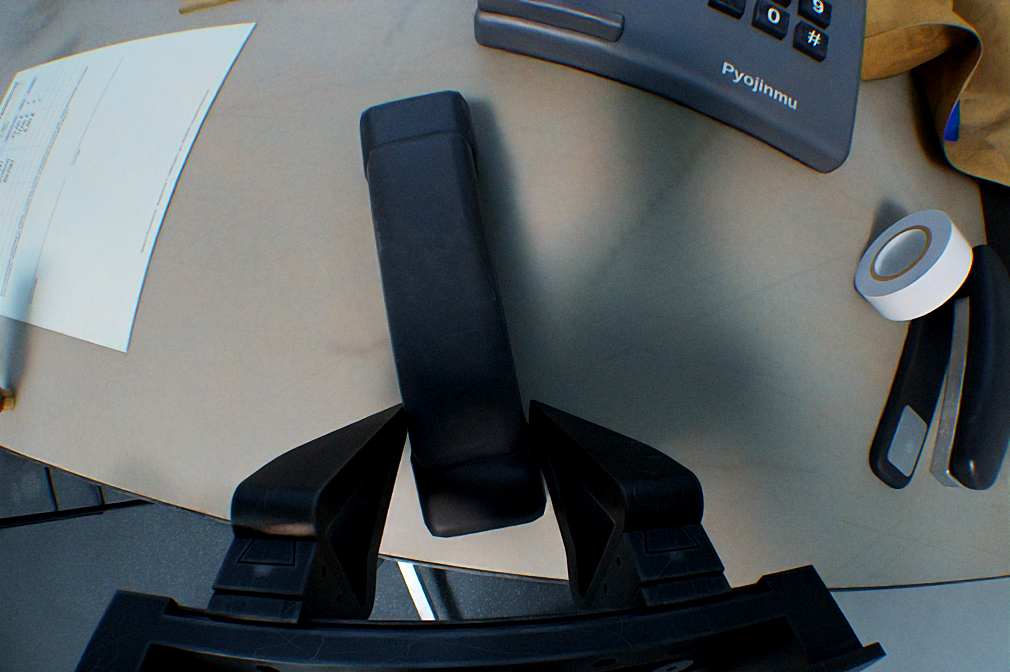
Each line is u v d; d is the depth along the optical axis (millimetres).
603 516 113
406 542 159
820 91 124
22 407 151
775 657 61
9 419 150
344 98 149
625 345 157
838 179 156
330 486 75
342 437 100
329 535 103
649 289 156
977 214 158
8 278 145
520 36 133
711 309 157
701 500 76
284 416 155
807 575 67
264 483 71
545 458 130
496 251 154
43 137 141
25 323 148
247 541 67
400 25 147
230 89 147
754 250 157
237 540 67
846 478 162
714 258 156
